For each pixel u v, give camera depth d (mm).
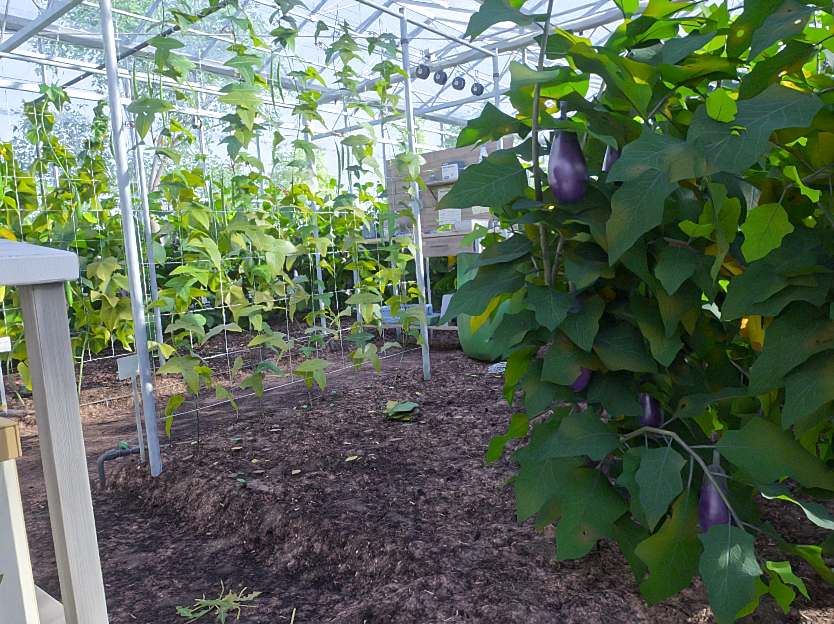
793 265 847
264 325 2259
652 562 974
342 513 1538
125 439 2690
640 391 1170
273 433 2304
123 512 1882
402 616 1114
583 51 999
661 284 996
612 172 831
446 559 1271
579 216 1033
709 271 924
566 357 1063
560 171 1010
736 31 900
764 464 936
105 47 1826
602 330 1112
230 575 1450
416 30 7716
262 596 1356
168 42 1912
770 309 846
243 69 2135
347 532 1446
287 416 2458
